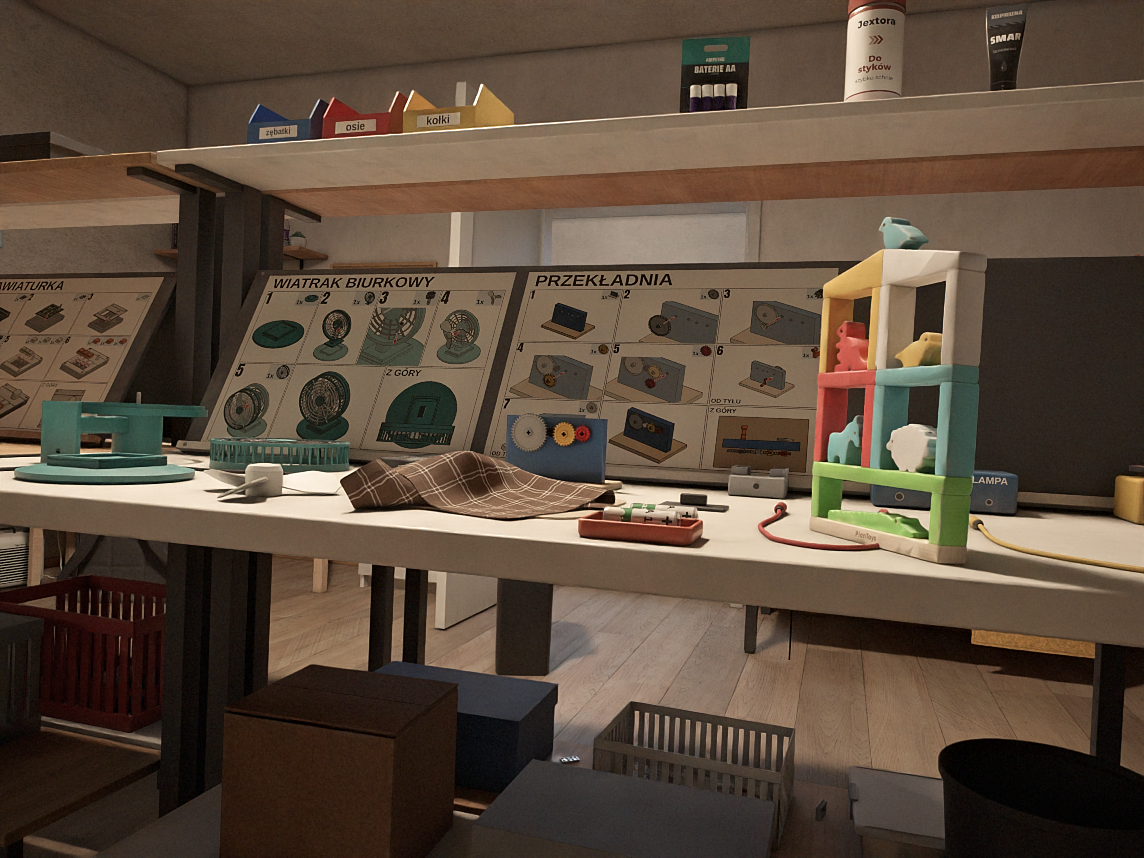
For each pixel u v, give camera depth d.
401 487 0.644
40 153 1.320
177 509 0.608
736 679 2.656
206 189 1.359
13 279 1.488
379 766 1.012
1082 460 0.869
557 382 1.084
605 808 1.021
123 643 1.490
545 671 2.605
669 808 1.028
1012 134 0.955
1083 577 0.463
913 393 0.952
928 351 0.509
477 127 1.088
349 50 4.052
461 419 1.095
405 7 3.594
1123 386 0.895
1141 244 3.221
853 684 2.654
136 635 1.490
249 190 1.324
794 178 1.161
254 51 4.110
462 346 1.153
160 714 1.552
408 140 1.092
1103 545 0.605
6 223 1.701
